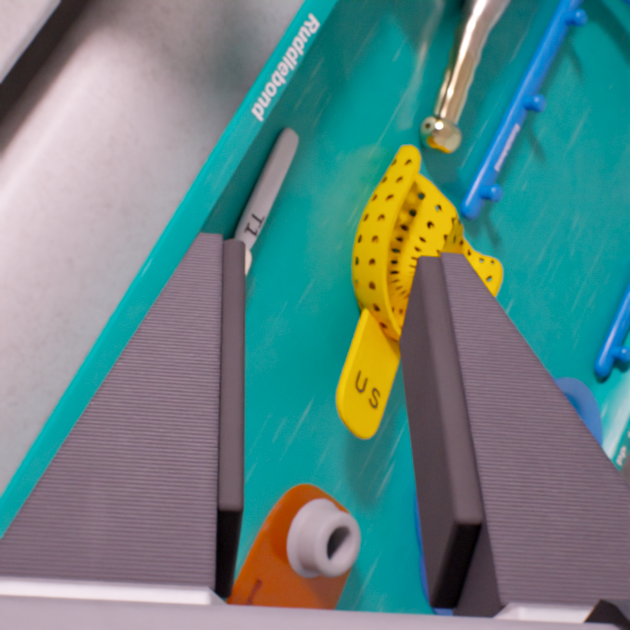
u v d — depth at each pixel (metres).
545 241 0.538
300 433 0.452
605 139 0.560
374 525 0.482
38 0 0.372
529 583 0.094
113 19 0.400
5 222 0.374
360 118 0.459
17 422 0.379
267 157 0.431
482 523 0.099
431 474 0.108
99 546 0.092
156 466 0.098
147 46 0.400
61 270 0.385
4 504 0.353
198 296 0.113
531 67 0.516
